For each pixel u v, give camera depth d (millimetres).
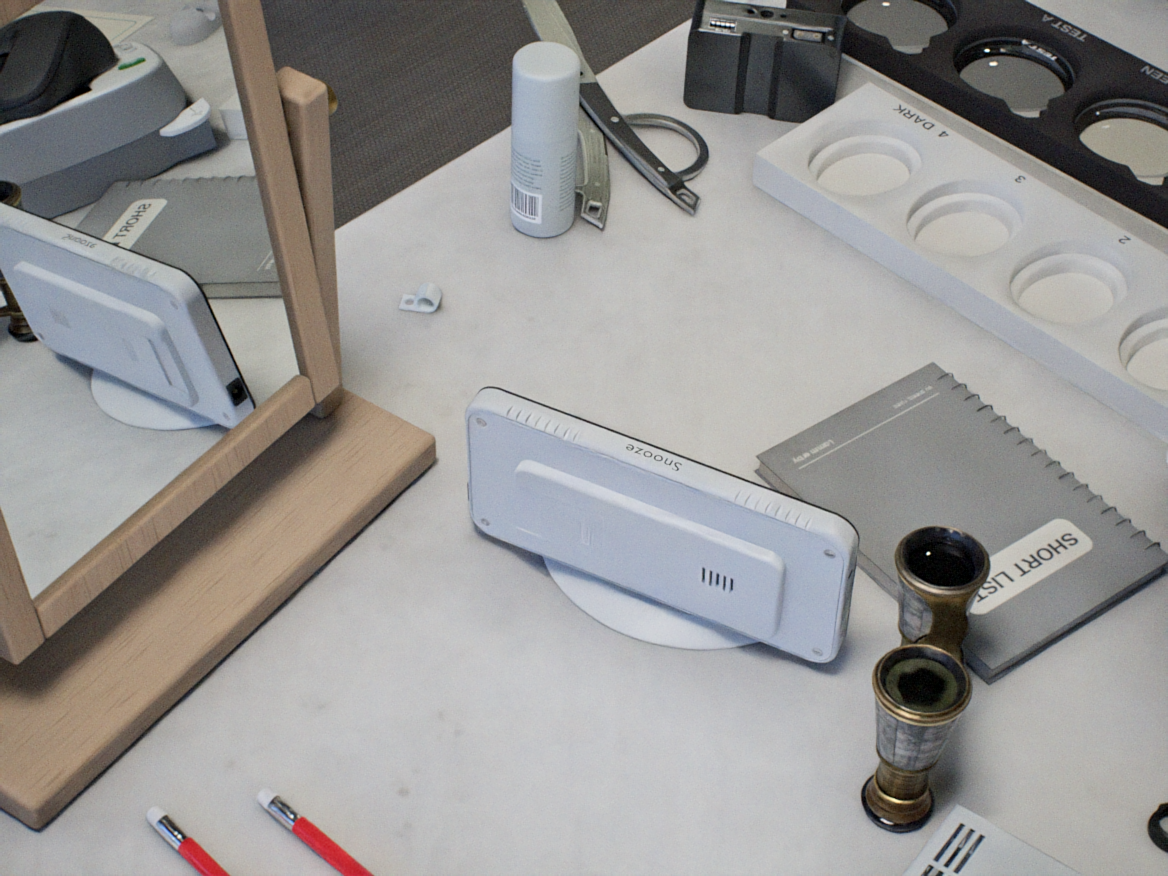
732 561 943
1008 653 980
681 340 1119
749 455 1068
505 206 1182
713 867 913
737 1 1311
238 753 943
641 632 990
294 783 934
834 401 1094
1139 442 1083
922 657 893
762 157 1185
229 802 926
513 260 1154
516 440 961
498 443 968
